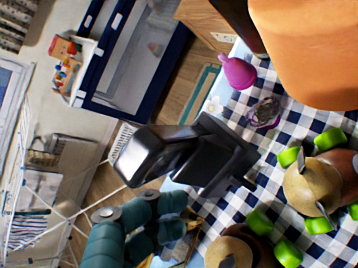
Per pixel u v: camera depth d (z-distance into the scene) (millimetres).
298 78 163
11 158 1691
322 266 179
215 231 273
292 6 126
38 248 2258
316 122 219
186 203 101
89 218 2186
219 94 321
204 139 189
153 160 135
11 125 1557
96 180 2263
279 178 234
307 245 196
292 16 123
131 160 139
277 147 244
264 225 207
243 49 308
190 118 1511
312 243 193
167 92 1764
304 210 148
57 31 1524
